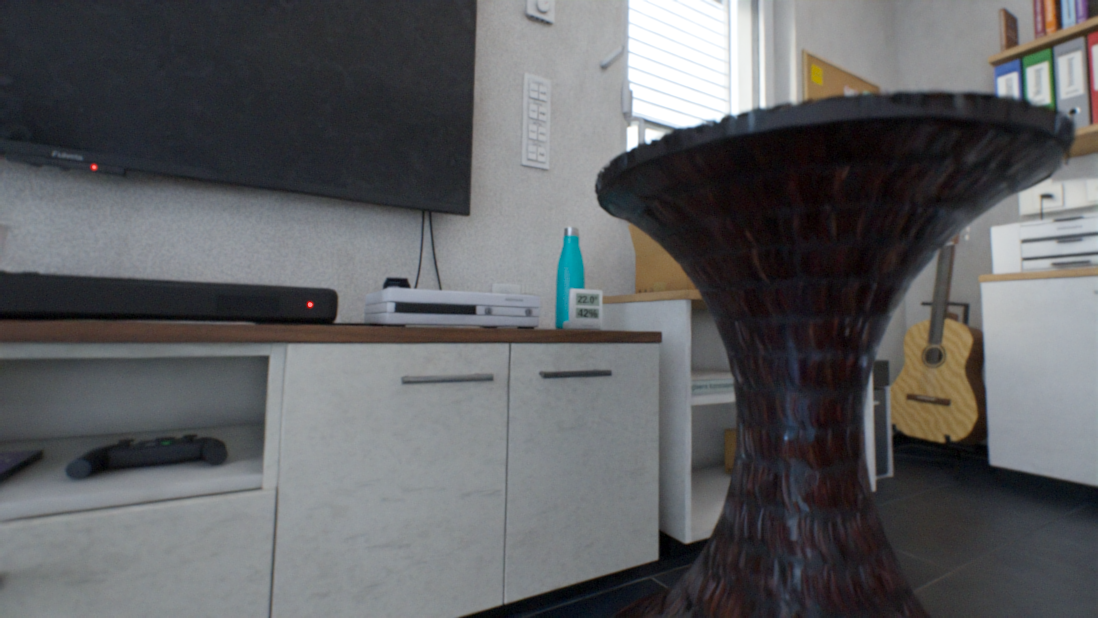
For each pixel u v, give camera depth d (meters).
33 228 0.885
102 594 0.583
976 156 0.501
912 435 2.029
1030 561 1.163
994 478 1.831
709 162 0.552
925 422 1.993
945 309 2.028
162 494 0.631
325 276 1.121
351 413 0.731
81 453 0.776
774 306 0.636
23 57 0.836
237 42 0.995
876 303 0.616
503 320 0.910
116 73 0.897
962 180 0.531
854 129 0.476
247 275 1.045
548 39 1.459
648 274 1.391
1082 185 1.874
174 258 0.984
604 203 0.793
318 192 1.055
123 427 0.924
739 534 0.668
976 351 1.914
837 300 0.606
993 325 1.765
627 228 1.570
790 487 0.638
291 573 0.681
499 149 1.359
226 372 1.009
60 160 0.852
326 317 0.768
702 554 0.744
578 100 1.502
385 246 1.191
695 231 0.650
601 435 0.952
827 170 0.520
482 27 1.353
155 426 0.948
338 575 0.710
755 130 0.496
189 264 0.996
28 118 0.835
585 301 1.080
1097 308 1.546
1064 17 1.789
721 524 0.725
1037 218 2.021
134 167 0.903
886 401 1.842
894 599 0.600
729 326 0.699
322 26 1.077
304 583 0.688
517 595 0.847
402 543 0.757
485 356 0.842
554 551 0.887
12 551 0.548
